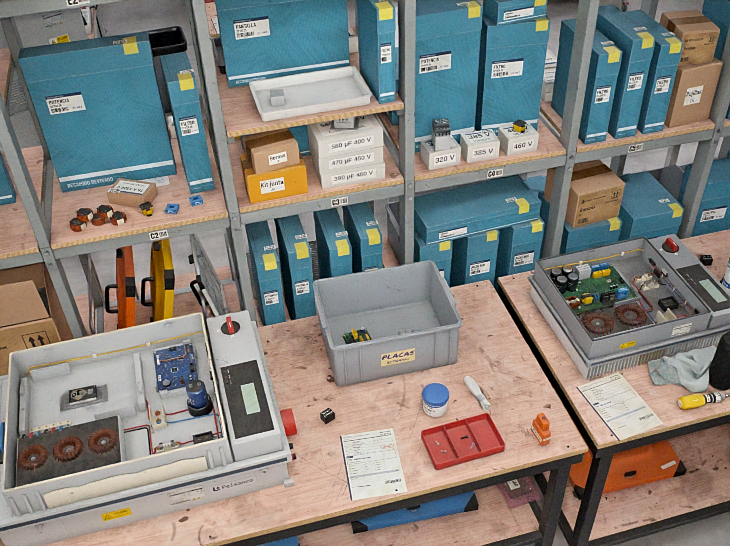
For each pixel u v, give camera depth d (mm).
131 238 2252
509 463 2136
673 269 2467
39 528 1929
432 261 2511
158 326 2255
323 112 2184
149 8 6504
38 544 1982
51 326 2395
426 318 2551
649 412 2249
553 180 2764
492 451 2145
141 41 2142
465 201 2628
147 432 2075
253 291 2929
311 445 2200
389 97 2203
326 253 2567
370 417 2267
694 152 4682
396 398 2316
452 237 2591
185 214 2274
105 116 2253
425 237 2569
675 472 2767
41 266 2651
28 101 2414
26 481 1907
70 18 3560
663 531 2850
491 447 2172
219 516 2040
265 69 2296
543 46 2361
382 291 2540
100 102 2223
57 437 2004
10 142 1978
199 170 2305
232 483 2043
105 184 2389
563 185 2555
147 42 2146
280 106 2208
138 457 2020
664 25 2470
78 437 2002
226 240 2819
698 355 2374
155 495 1966
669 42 2338
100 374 2236
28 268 2642
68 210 2306
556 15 6169
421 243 2590
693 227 2883
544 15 2318
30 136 3724
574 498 2736
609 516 2679
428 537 2465
